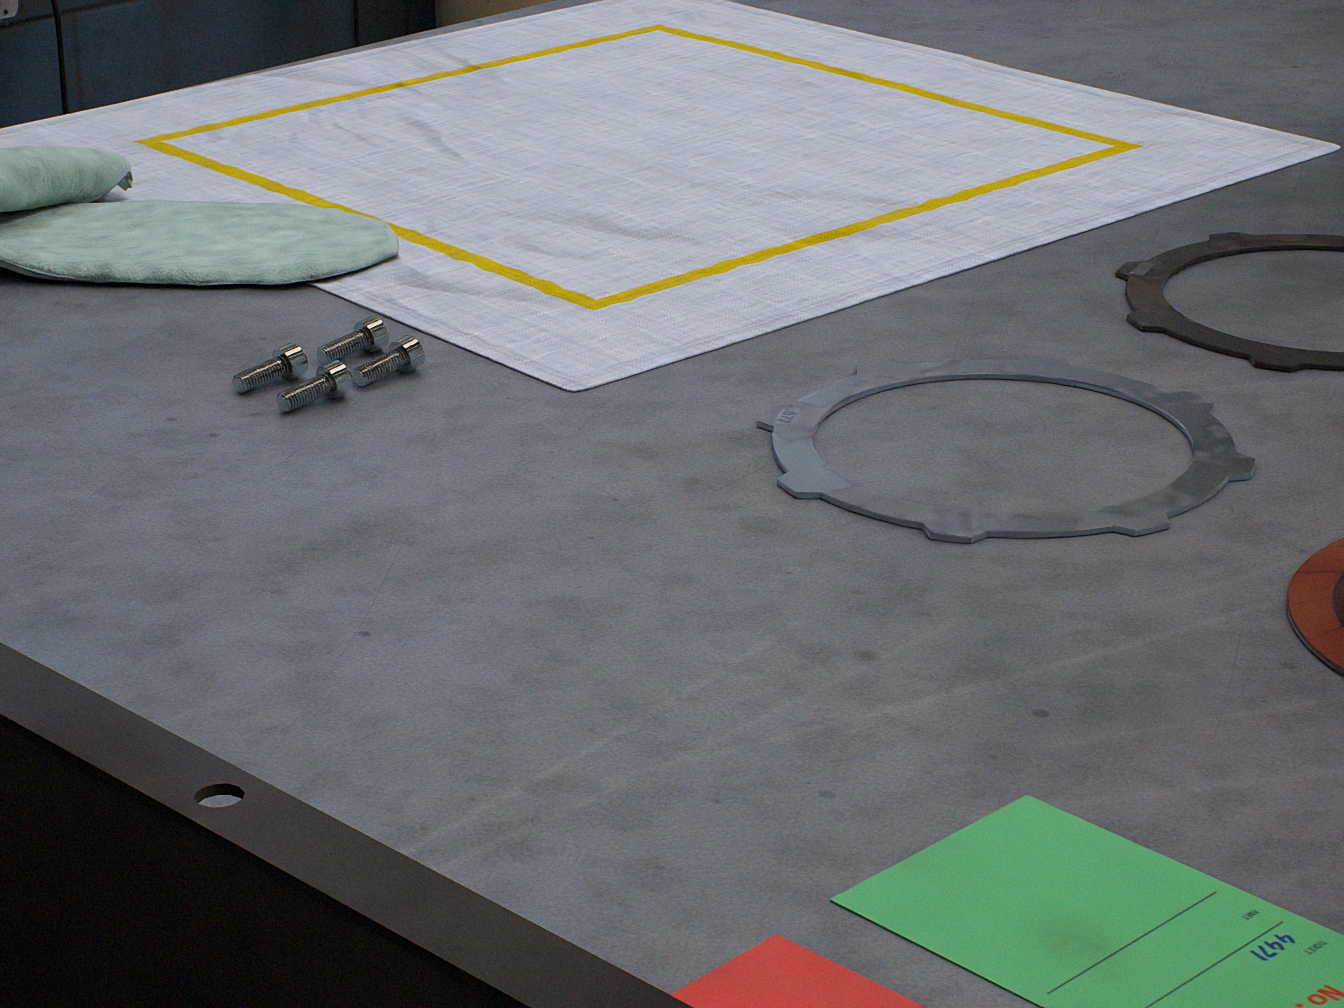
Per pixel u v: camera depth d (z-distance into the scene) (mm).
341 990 412
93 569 712
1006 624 680
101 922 454
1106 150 1045
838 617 684
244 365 846
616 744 626
